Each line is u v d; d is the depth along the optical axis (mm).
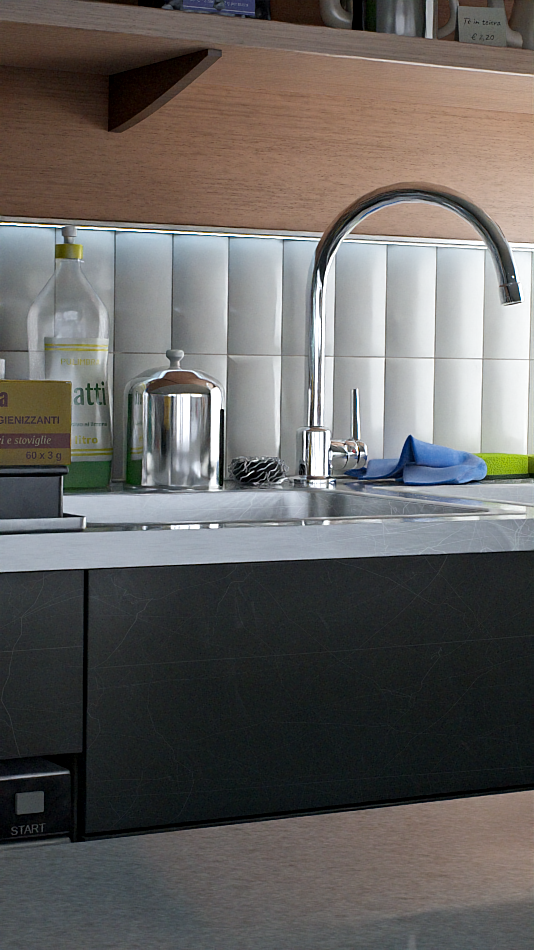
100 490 2187
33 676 1654
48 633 1659
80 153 2285
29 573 1647
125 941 489
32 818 1661
